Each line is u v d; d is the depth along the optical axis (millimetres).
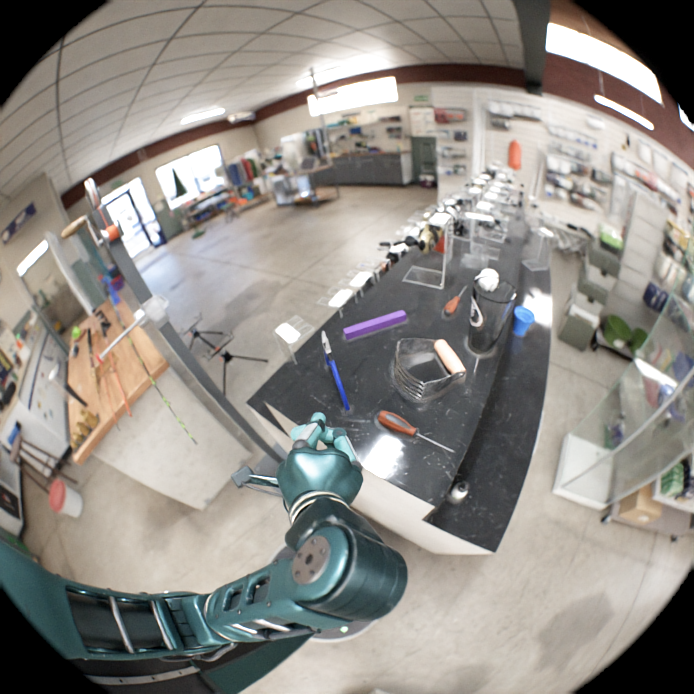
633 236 867
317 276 2816
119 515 1155
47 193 1586
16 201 1045
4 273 1309
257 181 6361
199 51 1228
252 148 7149
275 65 2553
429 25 1270
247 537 1107
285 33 1445
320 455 248
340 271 2810
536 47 729
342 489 237
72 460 1491
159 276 4177
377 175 5455
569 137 1701
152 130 3426
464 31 1224
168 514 1199
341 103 4869
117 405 707
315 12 1028
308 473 233
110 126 1861
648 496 440
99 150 2455
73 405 751
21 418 992
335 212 4469
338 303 731
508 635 467
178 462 1025
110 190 4160
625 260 1025
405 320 609
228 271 3429
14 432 856
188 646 99
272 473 1364
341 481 240
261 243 3962
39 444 1182
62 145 1181
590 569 514
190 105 3114
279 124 6198
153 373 804
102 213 358
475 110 2323
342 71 3602
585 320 1354
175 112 3090
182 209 6285
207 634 116
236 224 5358
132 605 95
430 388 438
